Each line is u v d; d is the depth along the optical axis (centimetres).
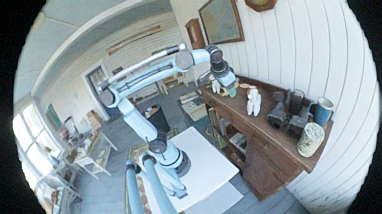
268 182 44.7
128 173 14.8
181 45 22.6
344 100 14.6
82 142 248.4
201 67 151.1
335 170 16.6
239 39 60.2
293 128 27.1
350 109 11.6
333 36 10.4
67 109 245.6
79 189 86.6
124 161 148.6
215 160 48.8
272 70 51.0
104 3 61.5
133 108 33.1
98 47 234.8
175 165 42.4
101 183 108.1
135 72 329.3
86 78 258.5
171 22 297.8
